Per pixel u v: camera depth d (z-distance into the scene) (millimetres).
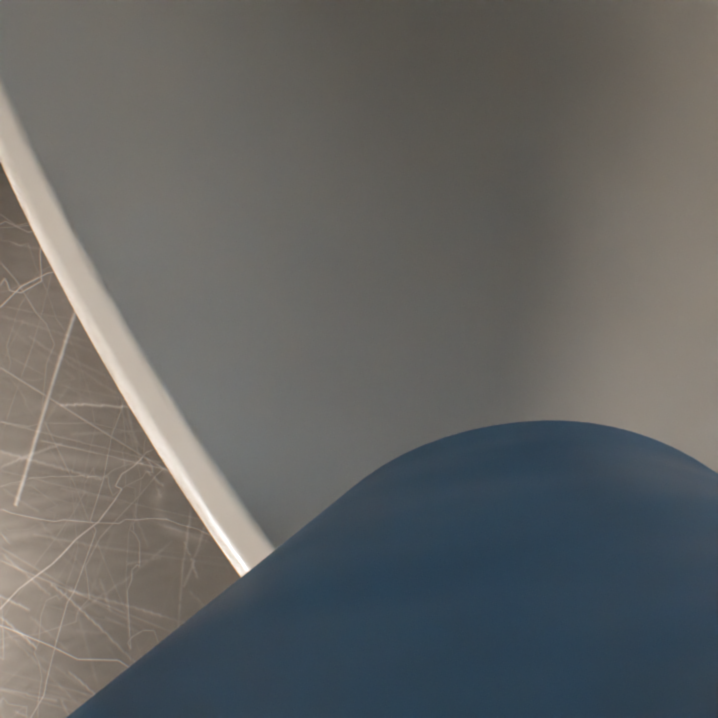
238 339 176
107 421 247
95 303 169
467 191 191
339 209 189
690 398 179
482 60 197
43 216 169
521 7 200
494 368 183
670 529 75
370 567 78
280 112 192
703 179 189
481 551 76
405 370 182
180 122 185
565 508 84
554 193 191
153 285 173
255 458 171
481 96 195
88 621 250
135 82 183
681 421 178
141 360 169
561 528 78
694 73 195
